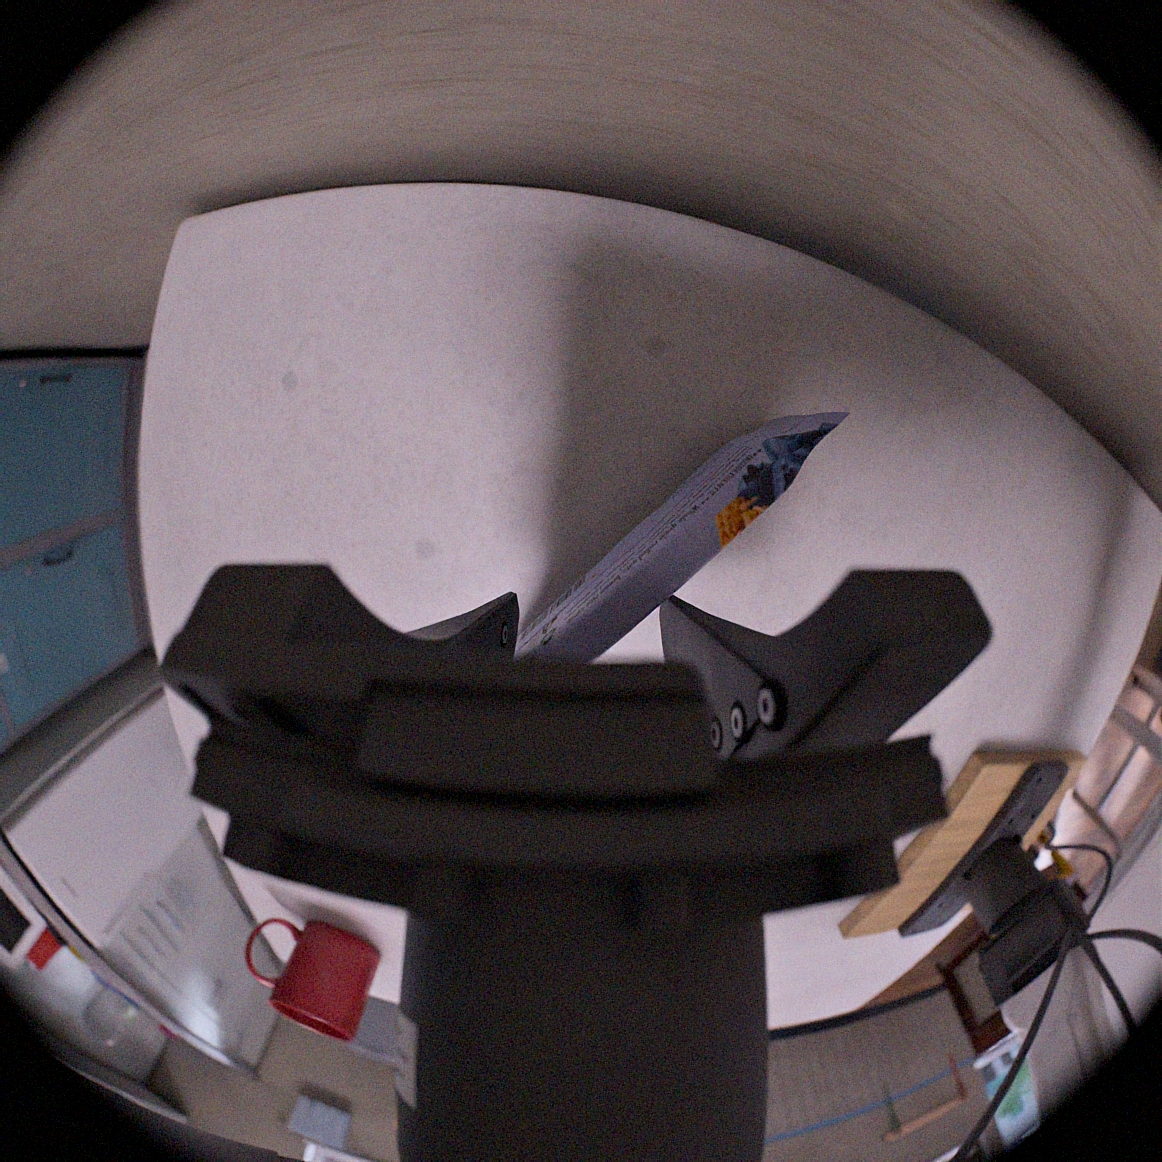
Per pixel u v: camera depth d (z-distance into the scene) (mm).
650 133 103
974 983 1325
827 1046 1677
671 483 178
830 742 60
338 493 182
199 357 161
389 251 150
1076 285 71
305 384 167
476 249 151
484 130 111
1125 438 137
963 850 231
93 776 650
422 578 192
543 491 180
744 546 185
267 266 149
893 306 150
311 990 222
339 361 165
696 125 93
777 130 84
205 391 166
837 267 161
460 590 193
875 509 178
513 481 179
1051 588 185
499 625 131
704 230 146
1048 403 154
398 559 190
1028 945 126
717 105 81
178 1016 669
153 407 167
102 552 815
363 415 172
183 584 197
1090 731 223
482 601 194
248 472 179
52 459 572
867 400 164
